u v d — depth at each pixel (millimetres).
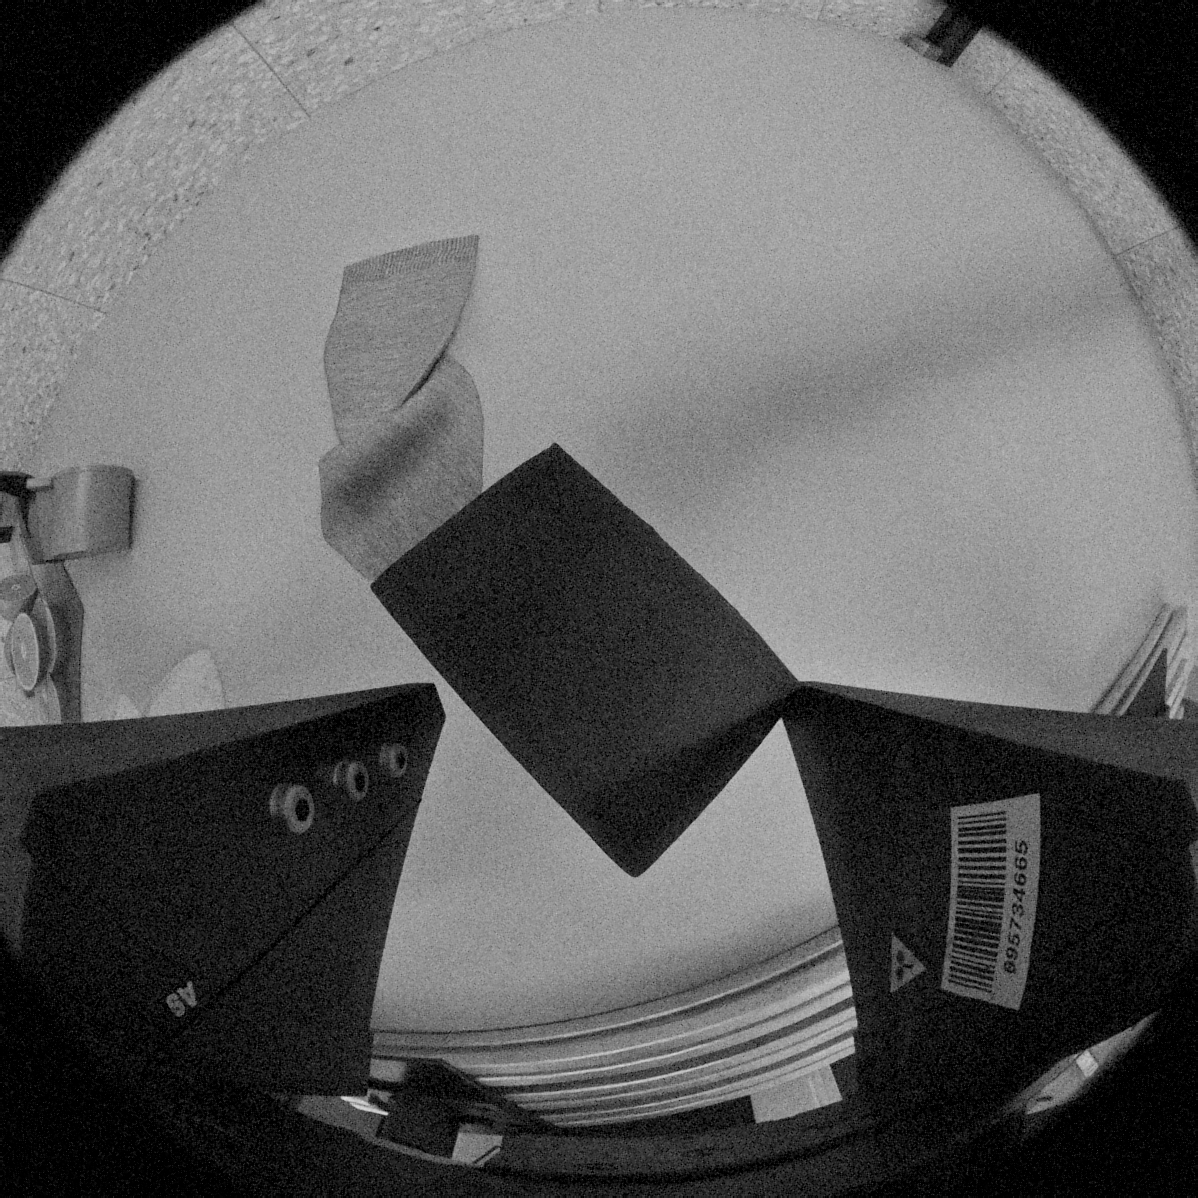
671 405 200
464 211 189
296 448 204
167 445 204
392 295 193
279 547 210
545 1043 225
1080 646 205
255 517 208
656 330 196
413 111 176
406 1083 207
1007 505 199
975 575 204
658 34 159
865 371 195
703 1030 194
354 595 211
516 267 193
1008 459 196
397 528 205
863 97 161
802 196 183
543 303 195
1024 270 177
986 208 171
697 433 201
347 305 192
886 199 179
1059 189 147
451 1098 200
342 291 193
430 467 201
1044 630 205
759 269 190
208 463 206
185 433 204
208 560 212
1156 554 194
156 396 201
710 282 192
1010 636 206
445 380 186
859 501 202
